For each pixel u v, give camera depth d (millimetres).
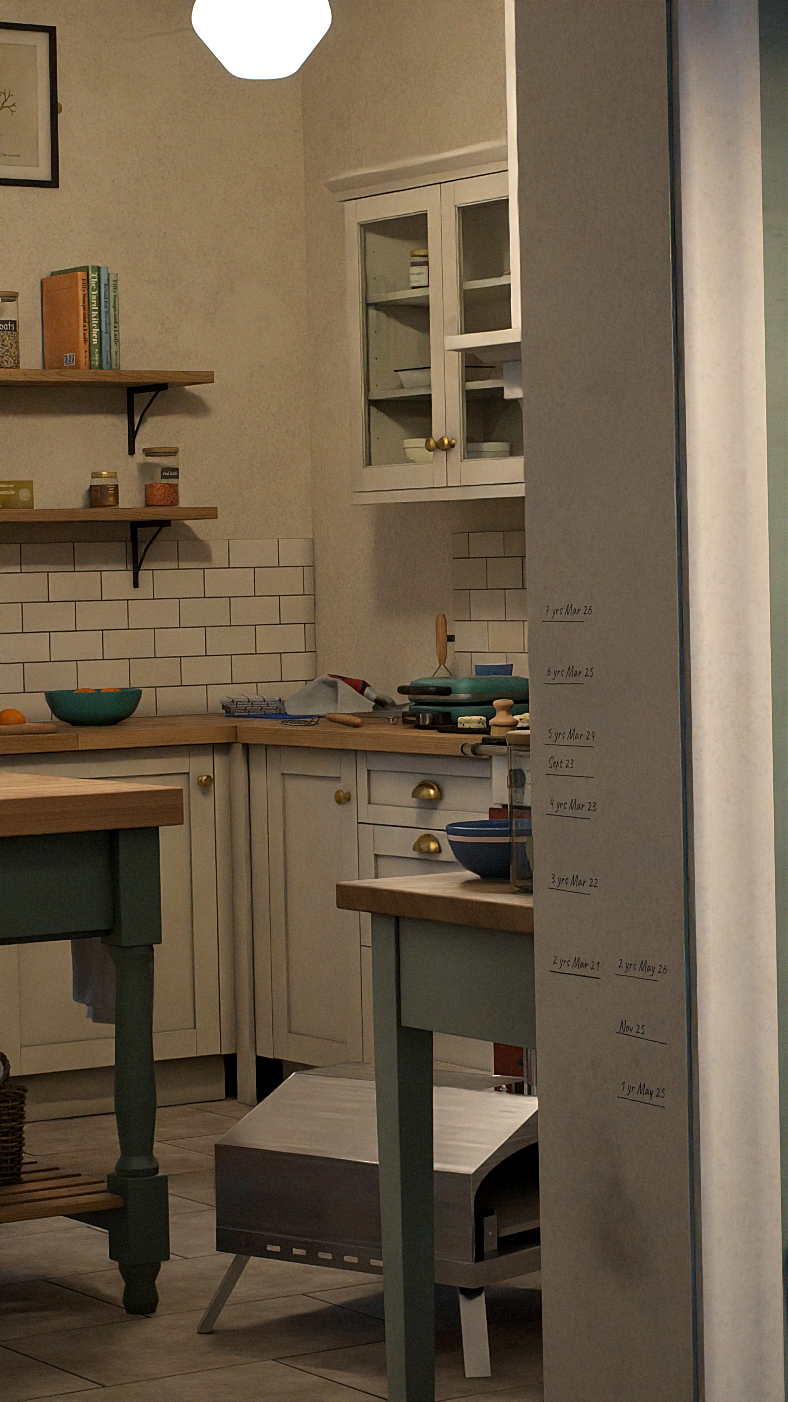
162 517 8714
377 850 7893
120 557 8907
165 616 8982
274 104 9139
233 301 9083
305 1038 8190
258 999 8365
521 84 3549
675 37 3342
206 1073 8455
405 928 4101
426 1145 4143
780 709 3436
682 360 3353
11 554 8740
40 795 5900
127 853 6006
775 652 3431
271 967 8312
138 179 8925
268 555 9145
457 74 8573
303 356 9201
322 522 9183
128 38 8902
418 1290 4143
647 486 3398
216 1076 8471
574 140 3476
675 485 3361
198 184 9020
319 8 6616
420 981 4078
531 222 3543
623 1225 3479
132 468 8932
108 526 8897
